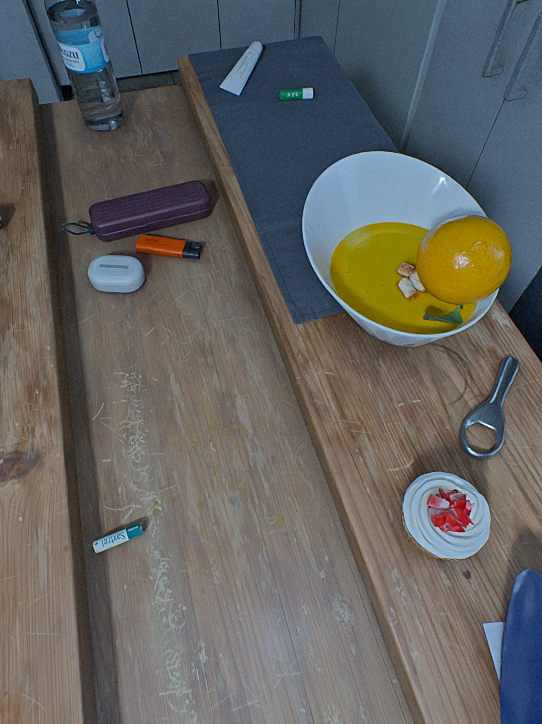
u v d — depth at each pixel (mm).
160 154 731
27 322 527
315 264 459
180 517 456
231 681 391
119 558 437
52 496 430
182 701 384
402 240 532
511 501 432
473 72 1176
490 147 1178
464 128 1253
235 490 469
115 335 561
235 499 465
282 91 731
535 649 351
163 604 418
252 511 459
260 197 632
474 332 525
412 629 380
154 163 721
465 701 357
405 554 408
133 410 512
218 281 605
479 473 444
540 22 920
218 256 627
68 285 599
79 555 422
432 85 1340
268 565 435
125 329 566
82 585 411
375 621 413
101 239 631
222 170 660
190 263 620
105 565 434
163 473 477
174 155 731
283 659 398
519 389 490
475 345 517
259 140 694
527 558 407
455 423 470
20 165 660
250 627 410
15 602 387
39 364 500
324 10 1880
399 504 429
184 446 492
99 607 417
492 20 1084
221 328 568
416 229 540
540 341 1170
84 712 353
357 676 393
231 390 526
